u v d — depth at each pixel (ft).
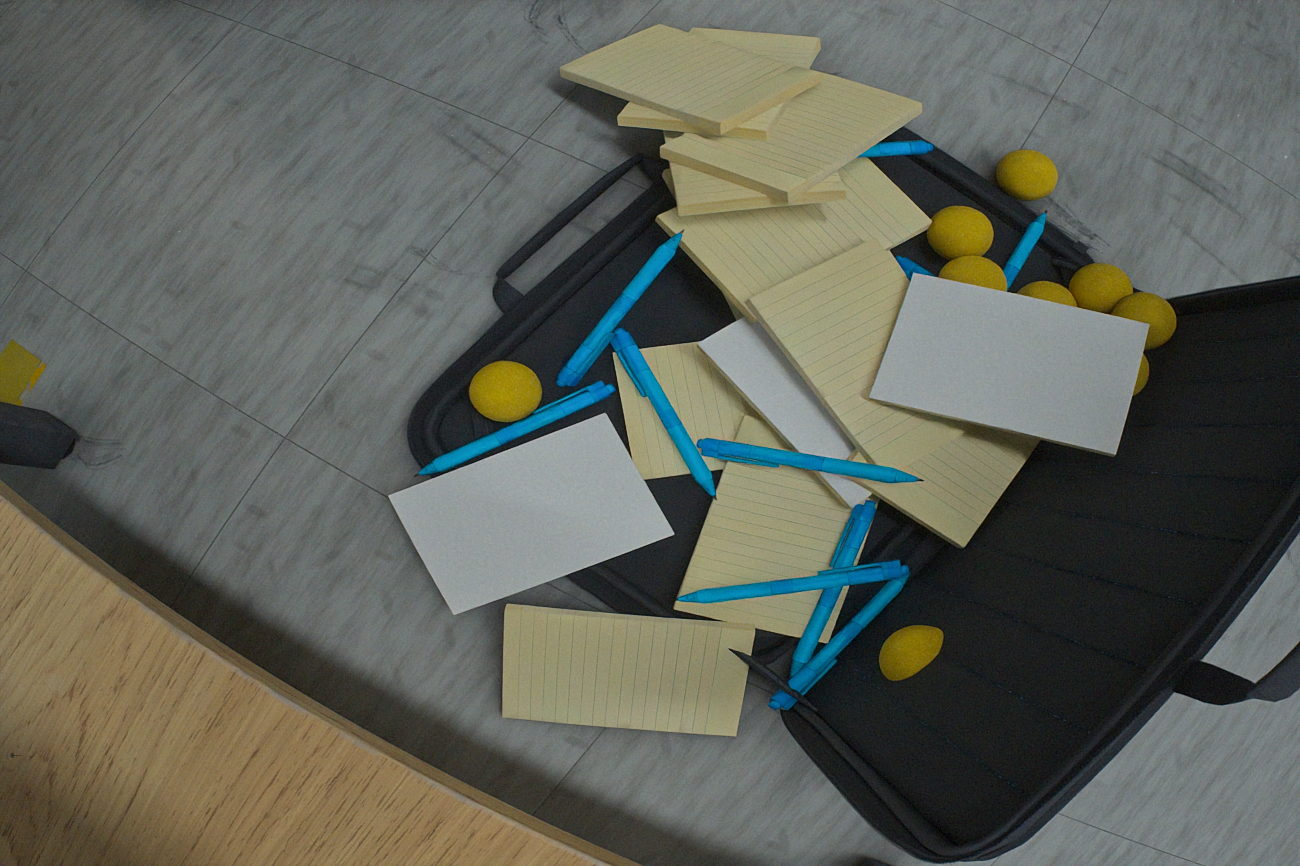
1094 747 1.030
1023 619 1.482
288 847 1.201
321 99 2.195
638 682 1.877
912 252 2.078
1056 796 1.022
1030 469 1.929
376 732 1.928
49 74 2.236
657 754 1.922
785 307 1.836
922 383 1.788
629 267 2.071
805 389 1.903
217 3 2.263
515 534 1.908
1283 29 2.256
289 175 2.157
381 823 1.212
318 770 1.226
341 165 2.160
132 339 2.087
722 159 1.840
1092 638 1.280
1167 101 2.196
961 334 1.798
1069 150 2.165
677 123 1.909
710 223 1.908
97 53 2.244
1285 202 2.148
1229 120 2.190
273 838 1.203
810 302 1.846
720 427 1.974
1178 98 2.199
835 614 1.874
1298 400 1.289
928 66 2.204
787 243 1.916
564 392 2.025
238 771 1.223
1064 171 2.154
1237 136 2.181
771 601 1.877
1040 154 2.019
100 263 2.124
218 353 2.080
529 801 1.901
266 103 2.196
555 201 2.138
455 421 2.013
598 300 2.059
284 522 2.011
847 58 2.207
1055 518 1.675
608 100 2.185
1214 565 1.175
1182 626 1.128
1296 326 1.446
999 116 2.180
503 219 2.131
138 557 1.994
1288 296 1.531
